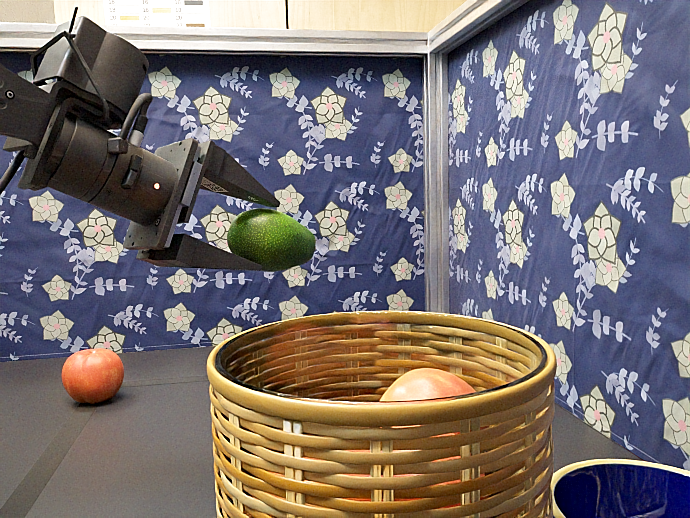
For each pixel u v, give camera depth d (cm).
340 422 26.5
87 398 82.6
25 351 108.4
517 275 89.2
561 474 46.6
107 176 46.6
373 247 118.5
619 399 66.4
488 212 98.3
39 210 106.1
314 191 115.0
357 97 114.4
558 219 77.1
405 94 116.1
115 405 83.8
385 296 120.1
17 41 98.8
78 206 107.2
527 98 83.5
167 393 88.2
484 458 27.5
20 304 107.3
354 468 26.9
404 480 26.6
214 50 105.0
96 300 109.7
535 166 82.3
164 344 112.9
